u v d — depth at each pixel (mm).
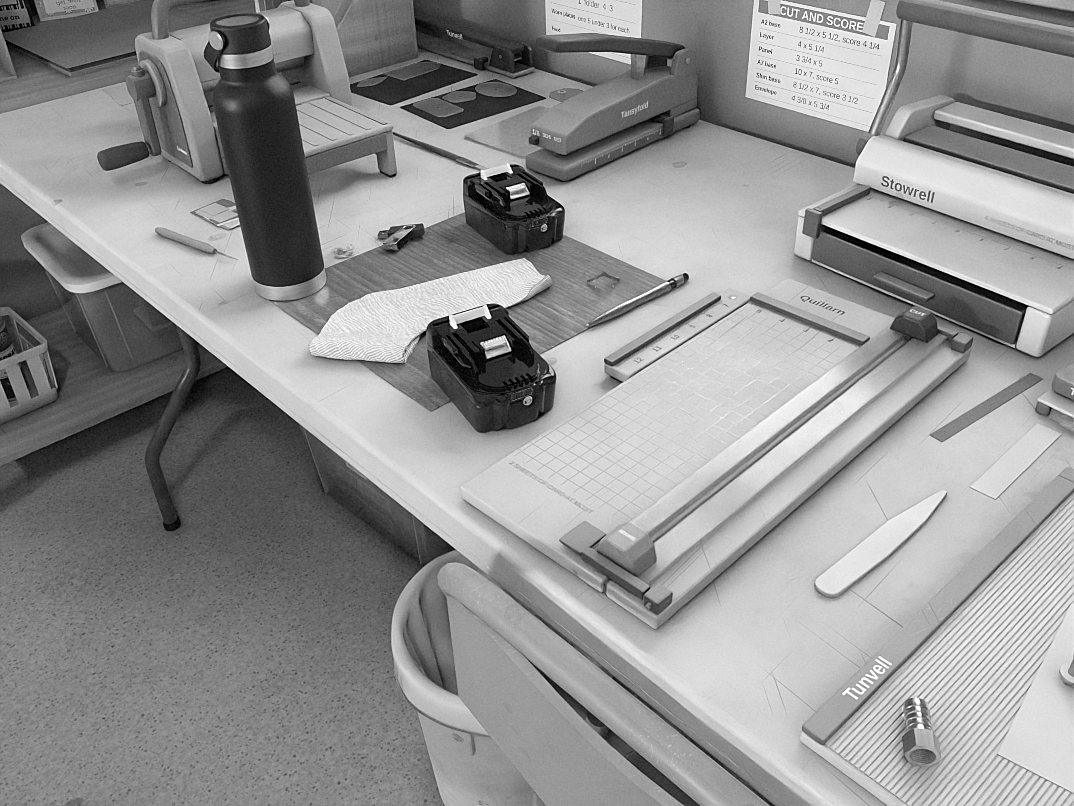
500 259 1074
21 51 1758
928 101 1076
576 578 693
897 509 738
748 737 587
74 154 1367
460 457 805
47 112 1510
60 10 1943
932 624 629
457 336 852
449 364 840
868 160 1043
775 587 680
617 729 546
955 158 1000
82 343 2121
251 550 1795
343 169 1292
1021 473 765
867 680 596
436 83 1553
